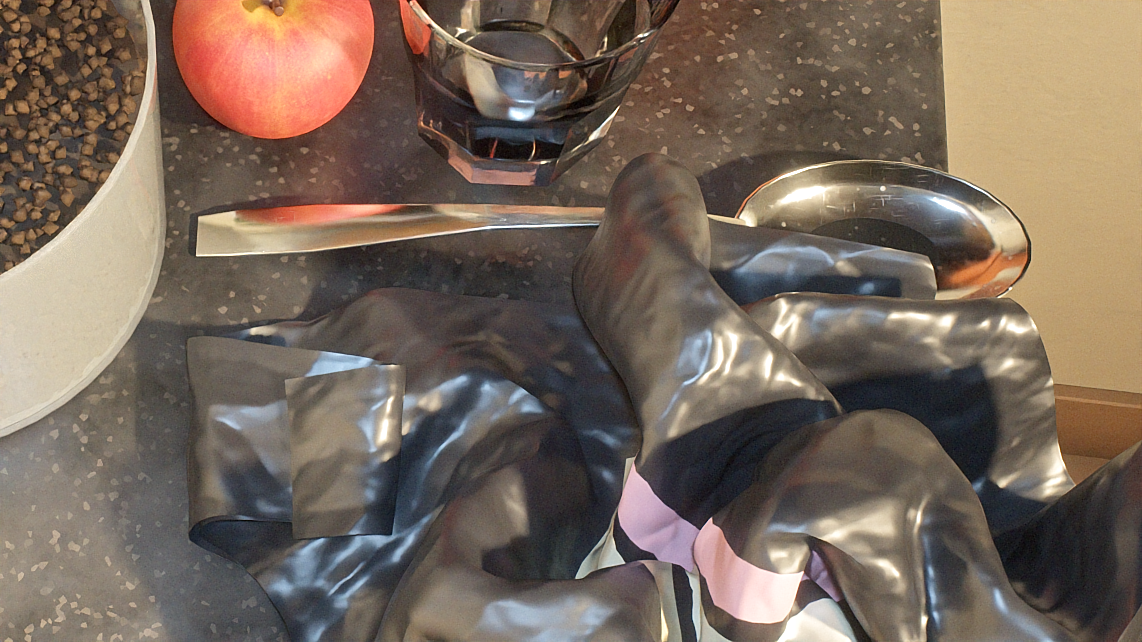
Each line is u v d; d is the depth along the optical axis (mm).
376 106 626
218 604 546
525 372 569
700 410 497
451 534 486
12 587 551
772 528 461
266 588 537
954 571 463
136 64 547
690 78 625
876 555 454
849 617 519
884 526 458
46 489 565
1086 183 1085
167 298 595
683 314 502
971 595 458
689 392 496
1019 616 450
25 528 560
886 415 491
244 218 601
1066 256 1160
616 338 518
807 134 613
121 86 543
